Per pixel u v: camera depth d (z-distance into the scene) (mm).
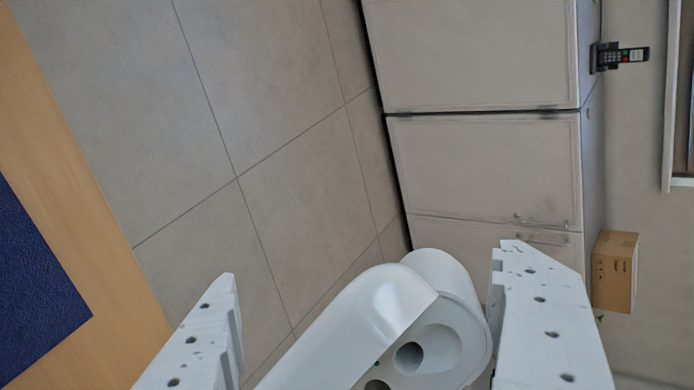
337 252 1944
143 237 1268
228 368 86
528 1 1546
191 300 1402
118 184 1205
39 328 174
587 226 1875
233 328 97
